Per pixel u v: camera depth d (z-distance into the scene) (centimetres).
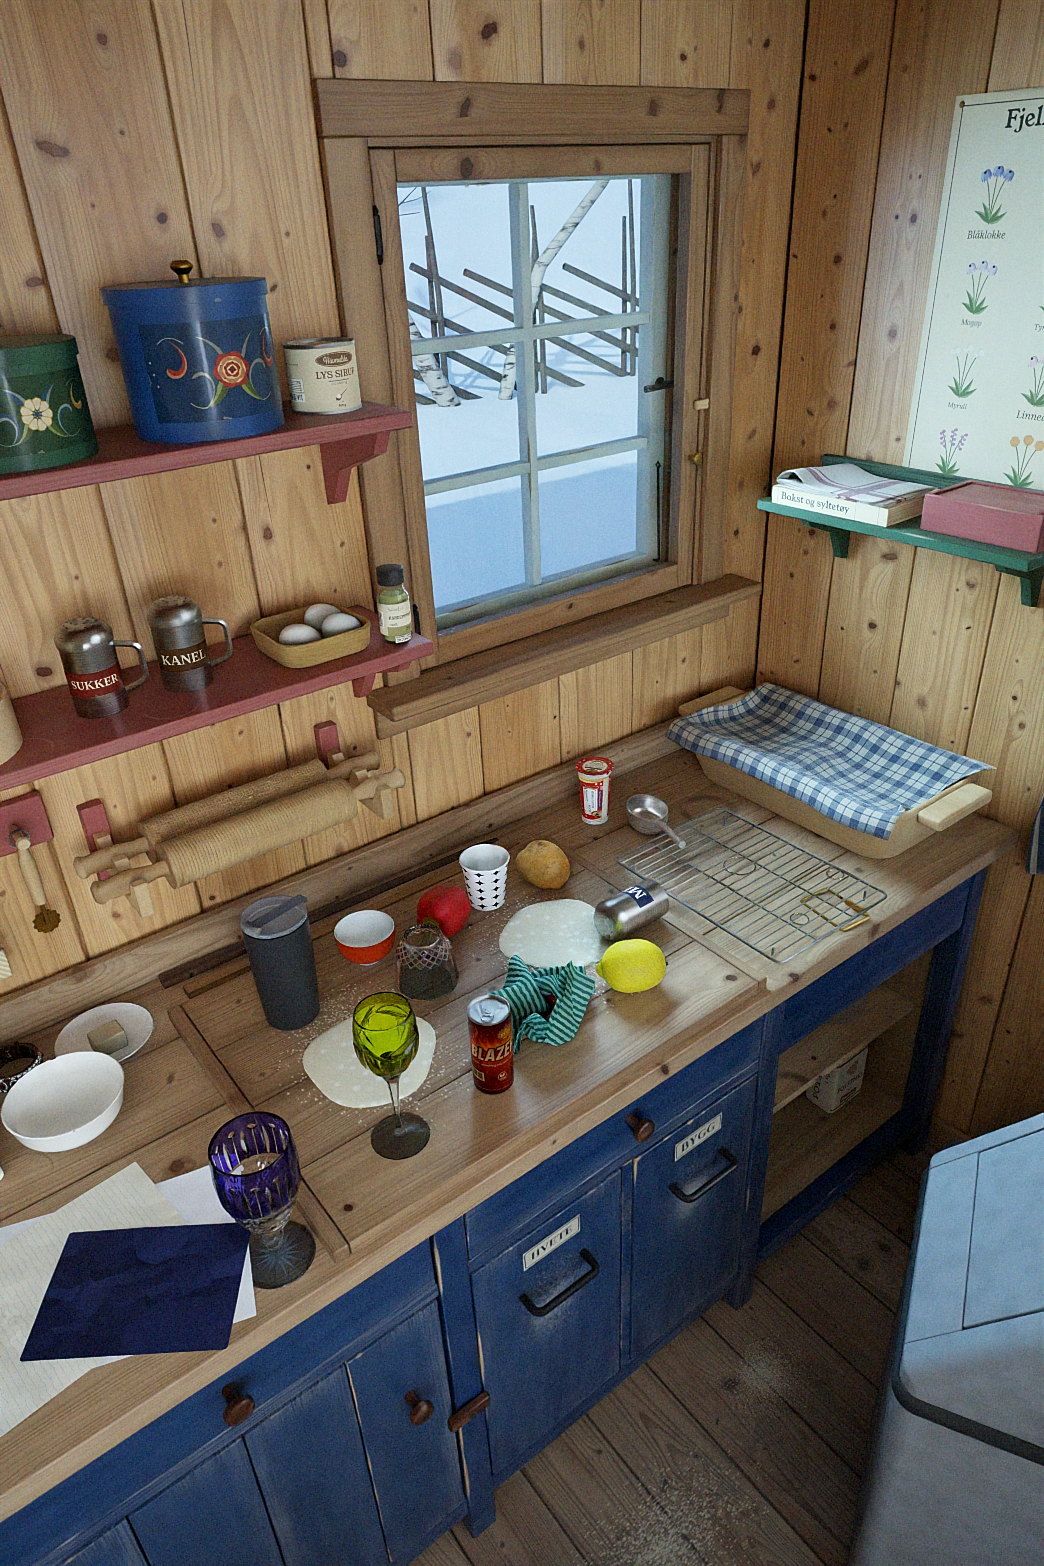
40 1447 95.0
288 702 152.6
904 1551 128.8
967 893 182.7
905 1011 202.4
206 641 140.7
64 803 137.1
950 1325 113.6
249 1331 104.0
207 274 123.5
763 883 167.5
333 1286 109.1
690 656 204.7
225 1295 107.4
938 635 181.1
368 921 153.6
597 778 180.1
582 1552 156.6
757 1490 163.0
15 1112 125.8
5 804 130.6
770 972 148.3
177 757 144.9
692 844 178.5
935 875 167.3
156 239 118.3
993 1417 110.1
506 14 133.4
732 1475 165.1
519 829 185.4
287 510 140.7
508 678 165.8
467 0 129.6
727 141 160.7
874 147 161.6
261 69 118.3
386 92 126.3
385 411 123.5
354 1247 110.6
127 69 110.4
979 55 145.0
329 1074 131.2
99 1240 113.8
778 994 145.8
